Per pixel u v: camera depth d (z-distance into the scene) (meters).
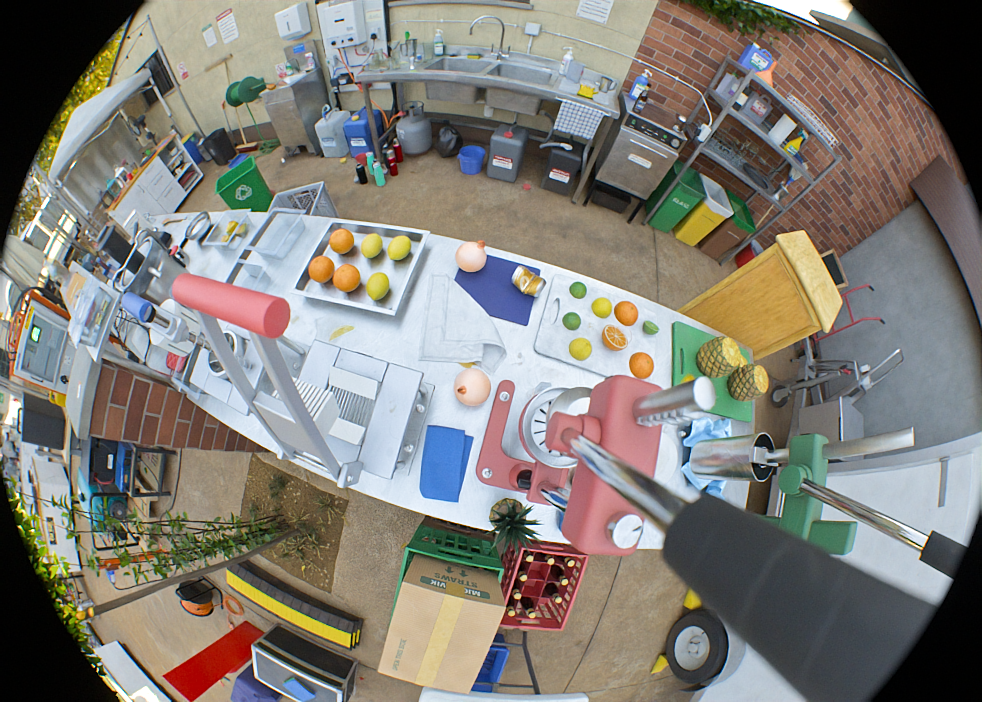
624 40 0.954
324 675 0.718
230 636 0.662
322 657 0.856
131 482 0.679
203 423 0.778
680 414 0.159
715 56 0.751
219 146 1.678
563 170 1.829
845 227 1.177
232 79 1.105
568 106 1.217
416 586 0.525
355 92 1.681
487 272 0.724
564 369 0.676
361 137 1.791
